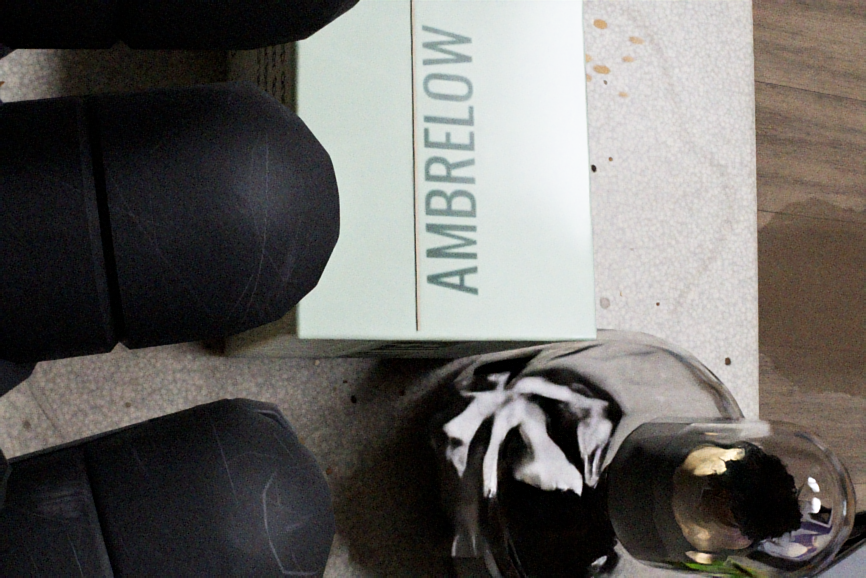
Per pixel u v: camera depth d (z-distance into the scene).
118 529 0.097
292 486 0.104
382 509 0.296
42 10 0.077
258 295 0.100
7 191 0.091
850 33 1.566
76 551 0.096
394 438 0.300
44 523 0.096
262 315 0.103
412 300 0.222
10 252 0.091
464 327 0.225
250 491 0.101
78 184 0.092
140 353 0.279
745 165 0.351
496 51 0.235
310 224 0.100
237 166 0.096
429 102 0.228
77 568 0.095
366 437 0.297
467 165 0.230
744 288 0.346
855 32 1.570
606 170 0.333
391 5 0.228
